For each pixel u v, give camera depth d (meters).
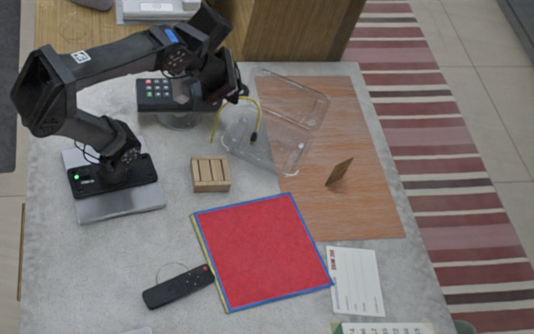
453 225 2.289
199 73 1.176
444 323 1.241
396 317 1.239
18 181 2.235
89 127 1.130
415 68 2.766
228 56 1.227
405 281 1.289
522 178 2.456
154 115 1.490
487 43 2.920
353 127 1.523
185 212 1.338
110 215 1.299
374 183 1.429
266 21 1.518
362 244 1.332
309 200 1.384
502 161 2.499
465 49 2.881
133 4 1.670
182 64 1.118
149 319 1.190
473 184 2.410
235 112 1.519
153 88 1.431
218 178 1.360
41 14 1.661
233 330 1.193
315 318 1.222
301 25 1.540
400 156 2.459
